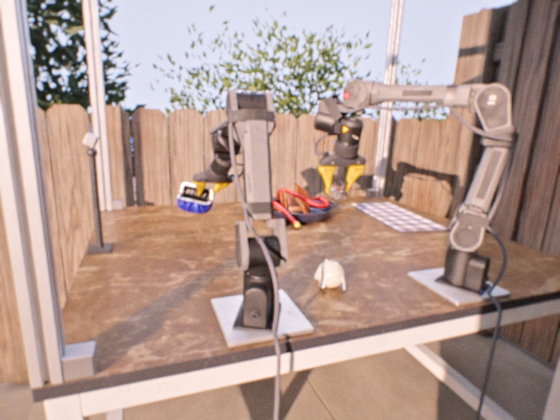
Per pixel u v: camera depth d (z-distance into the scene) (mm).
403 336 718
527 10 1709
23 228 448
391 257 1012
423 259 1005
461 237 783
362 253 1035
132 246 1030
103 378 521
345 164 916
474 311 756
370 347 695
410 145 1993
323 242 1117
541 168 1738
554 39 1639
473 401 1296
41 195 446
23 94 407
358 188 1936
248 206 632
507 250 1098
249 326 631
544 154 1721
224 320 656
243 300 623
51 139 1382
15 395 1518
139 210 1415
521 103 1775
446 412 1503
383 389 1623
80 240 1507
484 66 1928
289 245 1081
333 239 1148
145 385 556
